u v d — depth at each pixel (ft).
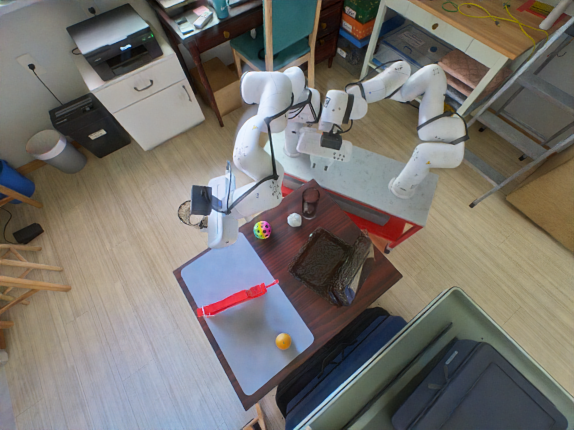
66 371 4.484
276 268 2.966
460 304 2.721
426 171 3.259
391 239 4.609
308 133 2.760
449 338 2.549
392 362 2.542
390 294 4.836
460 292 2.631
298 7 4.524
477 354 2.129
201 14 4.677
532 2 4.612
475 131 6.386
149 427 4.111
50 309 4.935
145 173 6.197
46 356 4.594
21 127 5.558
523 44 4.169
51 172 6.306
